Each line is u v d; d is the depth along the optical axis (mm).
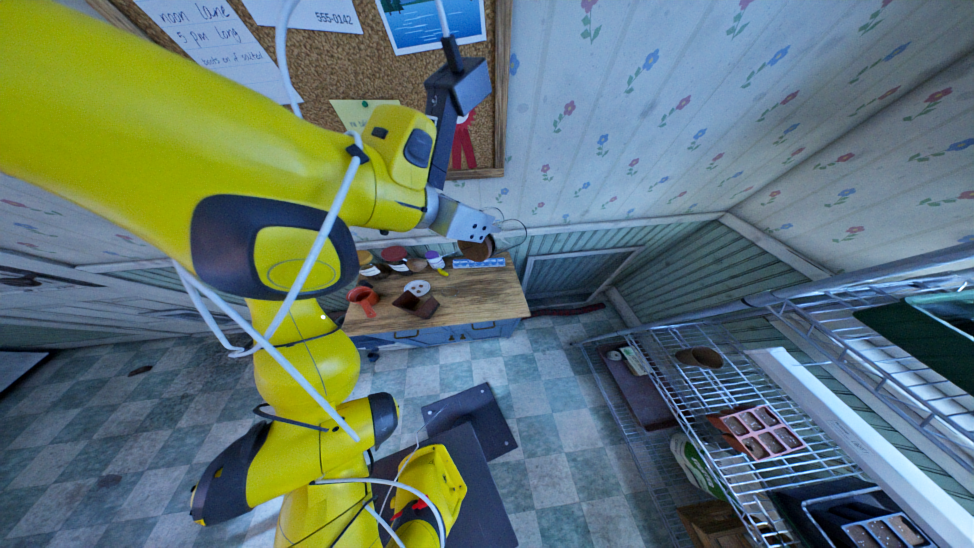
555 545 792
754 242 680
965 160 385
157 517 857
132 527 840
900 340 285
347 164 124
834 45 336
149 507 876
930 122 408
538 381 1173
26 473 954
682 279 955
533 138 421
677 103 391
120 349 1340
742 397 804
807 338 331
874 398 517
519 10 265
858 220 502
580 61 318
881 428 519
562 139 430
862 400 535
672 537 722
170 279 740
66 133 65
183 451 996
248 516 855
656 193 620
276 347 212
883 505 464
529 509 854
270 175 101
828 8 295
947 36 342
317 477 245
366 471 311
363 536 250
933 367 267
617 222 716
